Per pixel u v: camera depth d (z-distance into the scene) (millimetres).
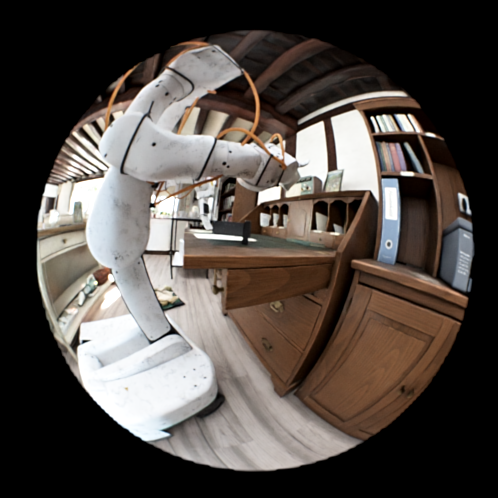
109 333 230
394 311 194
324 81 333
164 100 91
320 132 824
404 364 98
